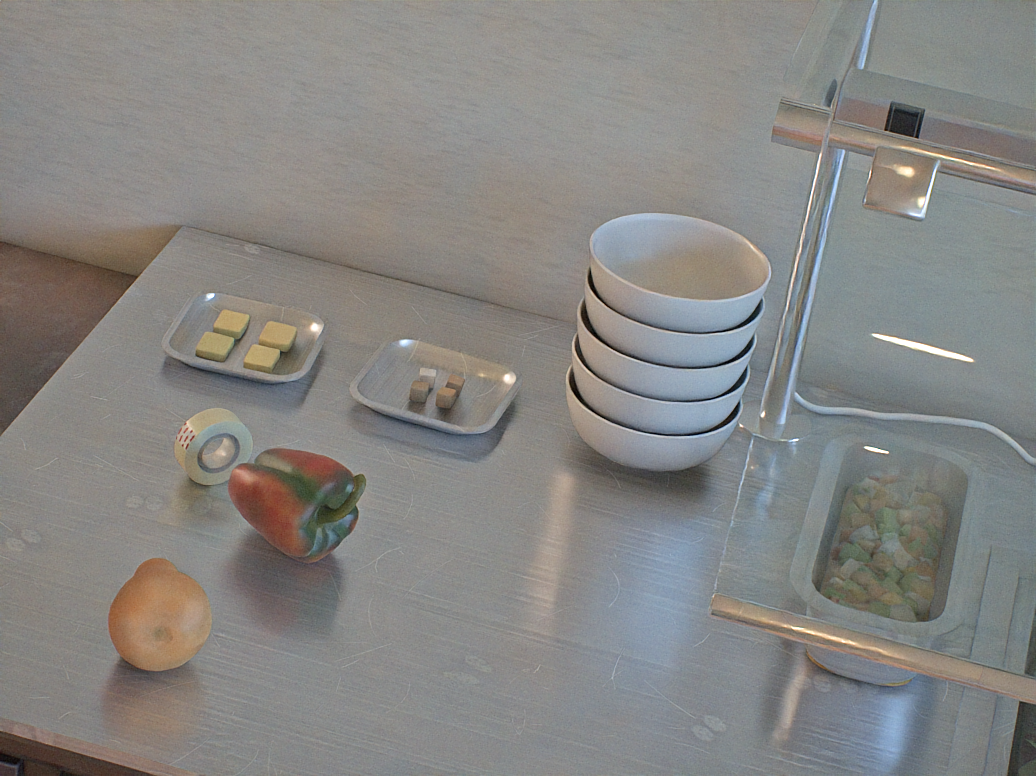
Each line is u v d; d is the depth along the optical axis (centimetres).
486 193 228.9
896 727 188.8
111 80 233.1
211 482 202.6
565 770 179.5
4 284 236.3
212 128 232.7
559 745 181.7
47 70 234.2
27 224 241.9
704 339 203.8
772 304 226.8
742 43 216.9
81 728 176.2
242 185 234.5
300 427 211.5
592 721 184.5
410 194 230.7
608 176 225.3
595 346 207.0
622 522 206.3
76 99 234.8
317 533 194.1
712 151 221.8
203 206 236.4
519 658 189.5
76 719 176.9
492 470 210.1
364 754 178.0
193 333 221.0
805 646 194.1
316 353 218.5
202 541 196.3
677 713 186.6
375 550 198.5
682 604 198.0
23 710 176.9
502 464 211.0
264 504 192.4
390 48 225.0
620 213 226.5
